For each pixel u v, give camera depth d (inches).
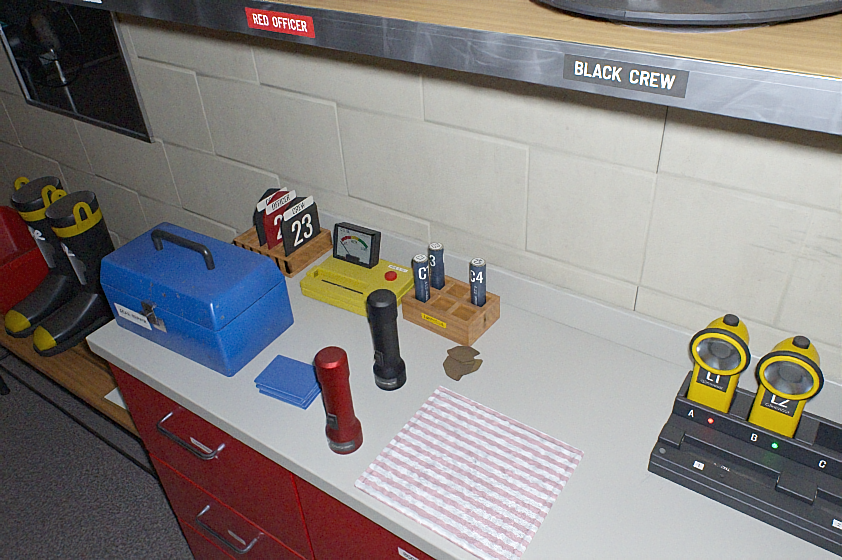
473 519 34.72
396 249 53.26
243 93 55.45
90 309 75.98
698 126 35.34
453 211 48.58
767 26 20.57
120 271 45.66
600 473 36.79
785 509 32.69
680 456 35.59
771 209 35.35
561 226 43.74
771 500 33.14
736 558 32.37
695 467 34.97
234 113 57.50
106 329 49.59
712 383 36.04
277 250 54.05
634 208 39.99
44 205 74.34
